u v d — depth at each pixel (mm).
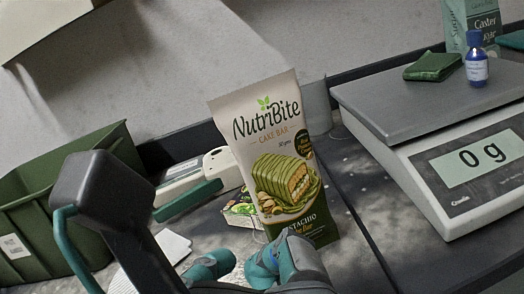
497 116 281
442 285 204
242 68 610
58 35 547
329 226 281
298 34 590
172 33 571
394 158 308
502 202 212
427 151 282
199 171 491
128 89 608
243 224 371
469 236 233
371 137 373
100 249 378
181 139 642
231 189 472
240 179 469
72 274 381
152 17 555
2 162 648
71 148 594
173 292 73
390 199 325
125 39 567
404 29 595
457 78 358
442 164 263
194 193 445
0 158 644
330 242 298
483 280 198
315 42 598
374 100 387
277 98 232
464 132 283
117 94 610
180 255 352
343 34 594
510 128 261
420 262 234
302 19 578
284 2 563
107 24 551
